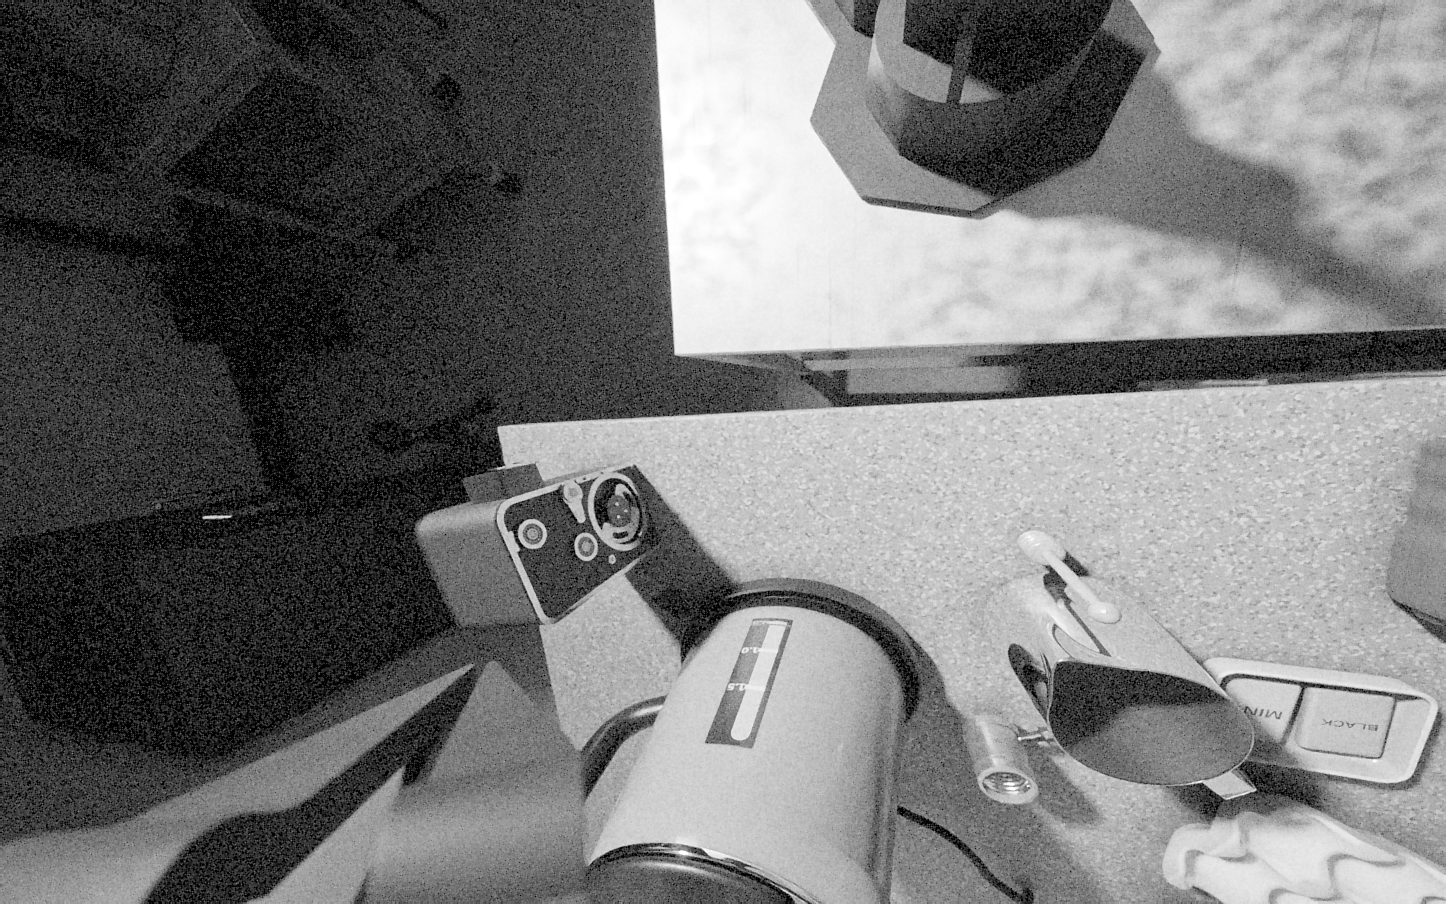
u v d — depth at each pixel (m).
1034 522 0.318
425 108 1.119
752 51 0.382
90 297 1.341
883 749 0.252
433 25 1.278
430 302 1.473
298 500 0.987
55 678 0.733
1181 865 0.311
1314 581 0.285
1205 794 0.328
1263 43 0.307
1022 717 0.350
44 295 1.266
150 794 0.676
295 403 1.714
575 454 0.399
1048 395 1.097
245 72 0.794
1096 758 0.243
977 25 0.272
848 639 0.315
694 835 0.185
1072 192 0.349
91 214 1.350
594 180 1.258
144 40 0.769
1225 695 0.212
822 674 0.277
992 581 0.334
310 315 1.464
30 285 1.246
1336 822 0.288
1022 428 0.308
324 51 1.025
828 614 0.336
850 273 0.400
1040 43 0.272
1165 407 0.285
